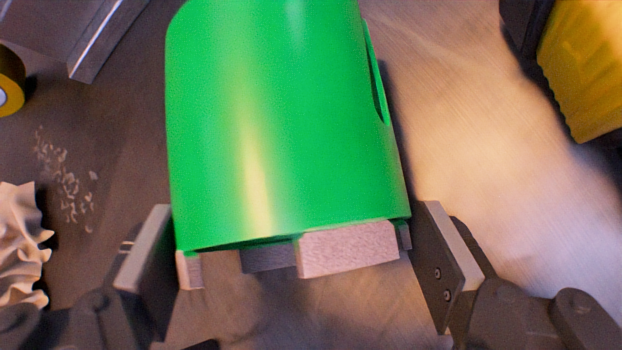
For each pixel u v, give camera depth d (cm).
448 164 12.4
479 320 6.5
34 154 27.5
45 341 5.9
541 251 10.7
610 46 5.8
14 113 31.5
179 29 9.1
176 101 8.8
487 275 8.3
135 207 19.3
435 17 13.1
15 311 5.7
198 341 16.4
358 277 13.3
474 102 12.2
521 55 10.9
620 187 9.7
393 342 12.5
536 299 7.5
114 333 5.8
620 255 9.5
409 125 13.1
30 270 23.9
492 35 12.1
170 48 9.5
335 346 13.4
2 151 32.1
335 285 13.7
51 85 27.4
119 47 22.3
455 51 12.6
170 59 9.4
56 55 21.4
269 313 14.8
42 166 26.4
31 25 18.8
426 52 13.1
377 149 8.6
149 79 20.1
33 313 5.9
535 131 11.2
